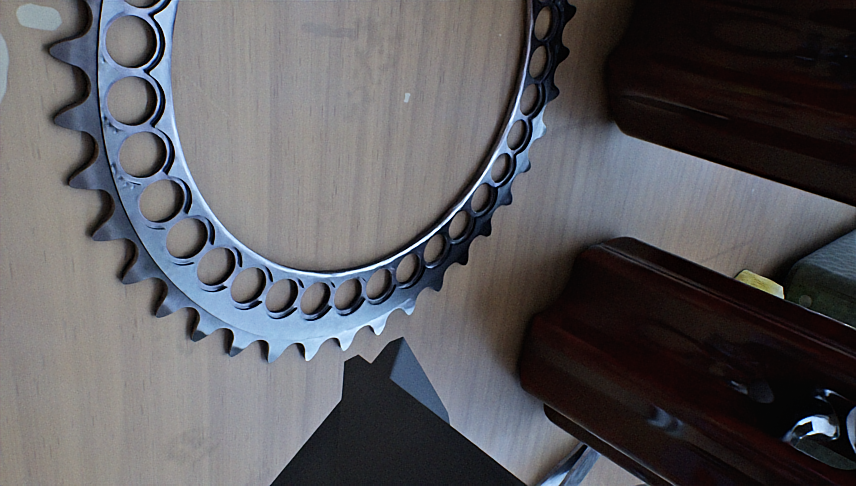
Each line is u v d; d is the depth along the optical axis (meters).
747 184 0.406
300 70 0.191
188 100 0.174
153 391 0.196
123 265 0.178
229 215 0.192
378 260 0.233
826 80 0.237
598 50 0.273
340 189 0.214
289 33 0.185
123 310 0.182
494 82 0.241
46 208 0.162
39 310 0.169
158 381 0.196
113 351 0.184
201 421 0.211
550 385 0.302
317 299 0.223
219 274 0.197
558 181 0.286
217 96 0.178
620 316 0.299
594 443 0.323
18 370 0.171
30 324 0.169
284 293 0.214
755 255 0.452
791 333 0.262
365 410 0.063
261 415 0.225
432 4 0.212
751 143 0.255
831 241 0.538
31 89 0.152
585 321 0.302
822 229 0.515
